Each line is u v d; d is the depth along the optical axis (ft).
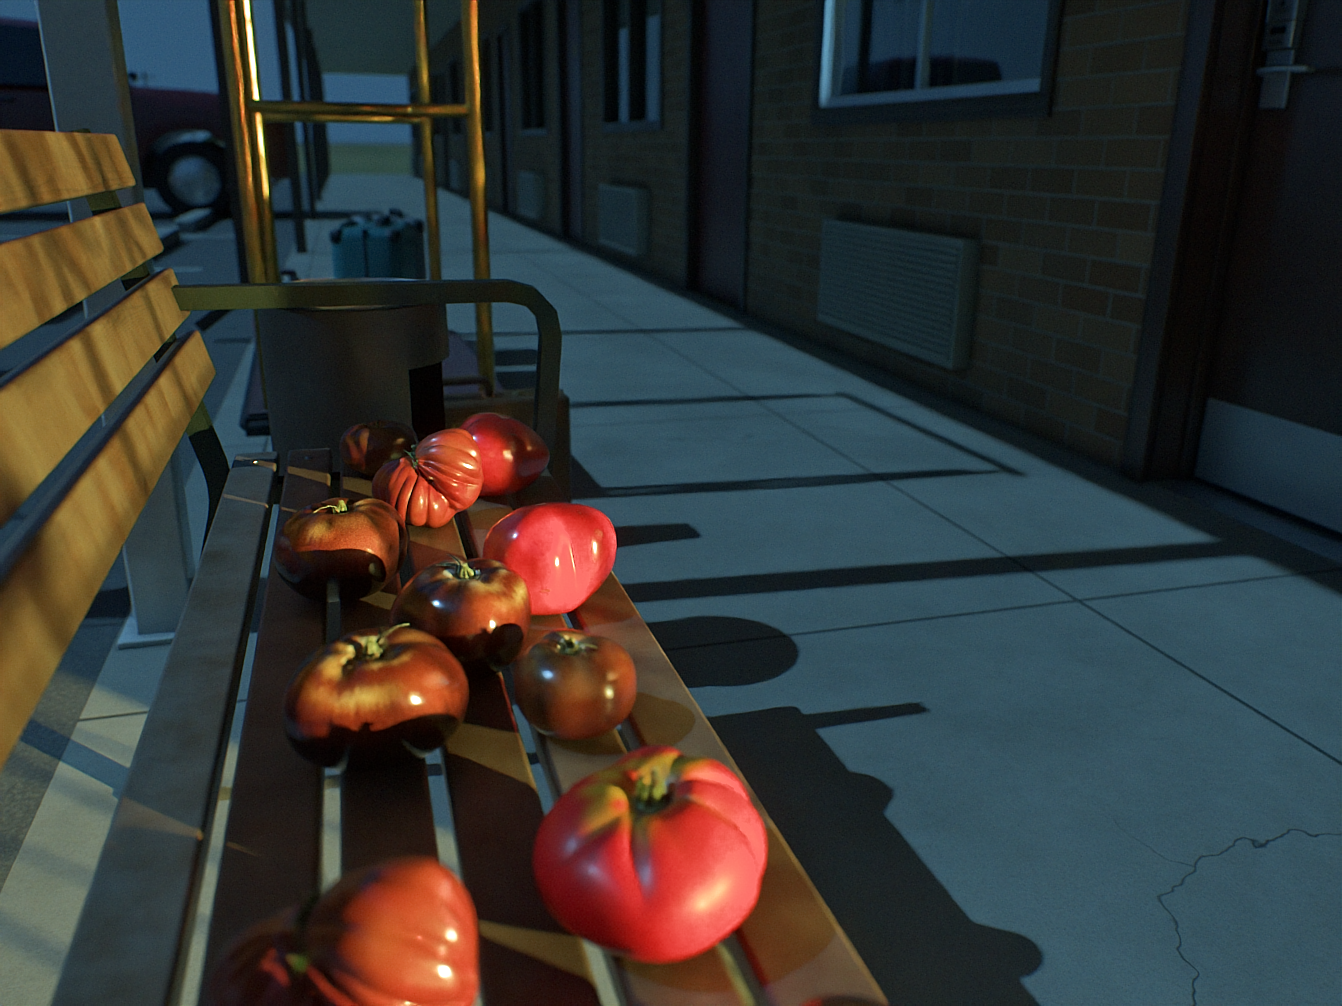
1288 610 6.392
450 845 4.132
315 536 2.713
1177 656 5.783
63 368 2.329
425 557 3.154
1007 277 10.502
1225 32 7.753
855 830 4.260
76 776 4.544
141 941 1.624
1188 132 8.010
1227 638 6.008
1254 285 8.107
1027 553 7.243
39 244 2.461
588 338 15.155
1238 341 8.296
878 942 3.658
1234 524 7.875
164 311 3.532
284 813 1.940
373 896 1.287
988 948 3.638
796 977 1.573
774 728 5.003
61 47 4.860
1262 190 7.968
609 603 2.855
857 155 13.352
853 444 9.874
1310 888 3.961
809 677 5.492
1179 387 8.612
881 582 6.718
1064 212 9.592
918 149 11.931
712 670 5.551
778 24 15.389
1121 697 5.337
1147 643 5.932
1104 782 4.611
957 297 11.035
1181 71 8.081
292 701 1.957
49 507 2.060
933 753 4.814
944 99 11.340
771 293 16.449
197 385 3.646
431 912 1.291
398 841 1.866
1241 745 4.917
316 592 2.728
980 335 11.035
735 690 5.349
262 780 2.039
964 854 4.124
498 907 1.708
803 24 14.576
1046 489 8.632
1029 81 10.050
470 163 7.454
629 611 2.807
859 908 3.821
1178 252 8.239
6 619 1.656
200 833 1.885
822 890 3.911
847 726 5.030
